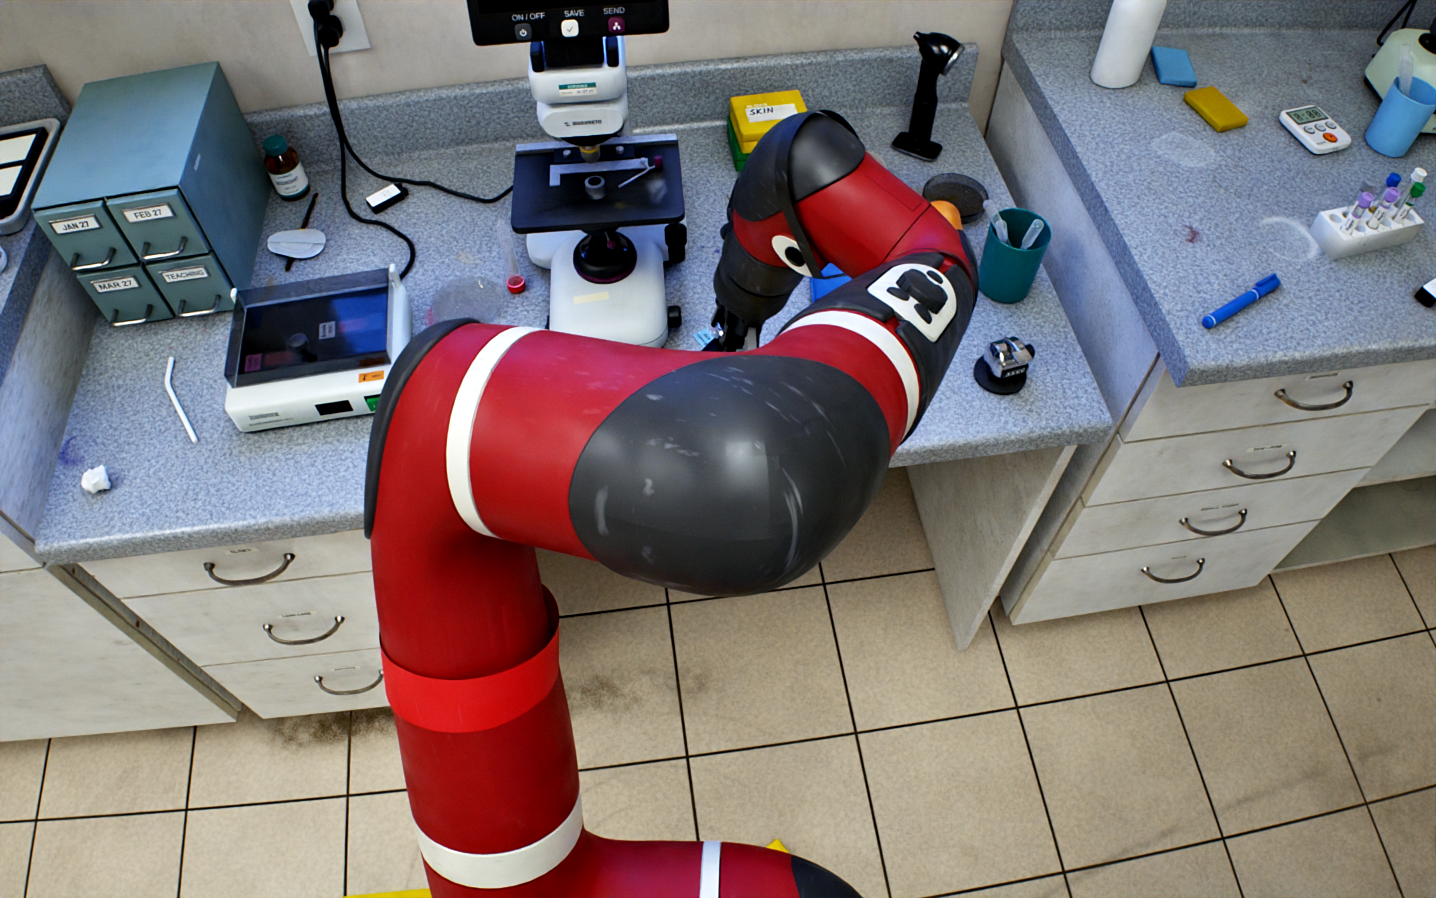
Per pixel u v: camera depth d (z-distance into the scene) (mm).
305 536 1084
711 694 1749
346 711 1728
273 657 1399
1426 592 1841
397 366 450
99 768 1657
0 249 1093
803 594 1859
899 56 1367
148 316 1180
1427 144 1245
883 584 1869
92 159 1087
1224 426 1214
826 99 1416
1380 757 1657
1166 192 1173
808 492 386
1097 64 1276
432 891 600
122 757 1670
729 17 1303
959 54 1232
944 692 1748
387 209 1330
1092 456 1296
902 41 1370
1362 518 1791
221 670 1415
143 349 1194
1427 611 1818
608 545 407
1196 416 1183
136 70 1219
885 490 1986
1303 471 1360
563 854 589
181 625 1278
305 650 1392
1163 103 1276
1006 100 1420
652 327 1147
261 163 1328
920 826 1615
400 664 502
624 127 1166
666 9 870
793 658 1787
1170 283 1085
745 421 385
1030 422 1124
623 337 1142
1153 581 1626
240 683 1464
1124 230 1133
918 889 1557
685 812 1632
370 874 1569
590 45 892
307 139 1340
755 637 1810
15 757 1662
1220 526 1477
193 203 1092
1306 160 1216
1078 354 1181
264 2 1176
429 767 530
